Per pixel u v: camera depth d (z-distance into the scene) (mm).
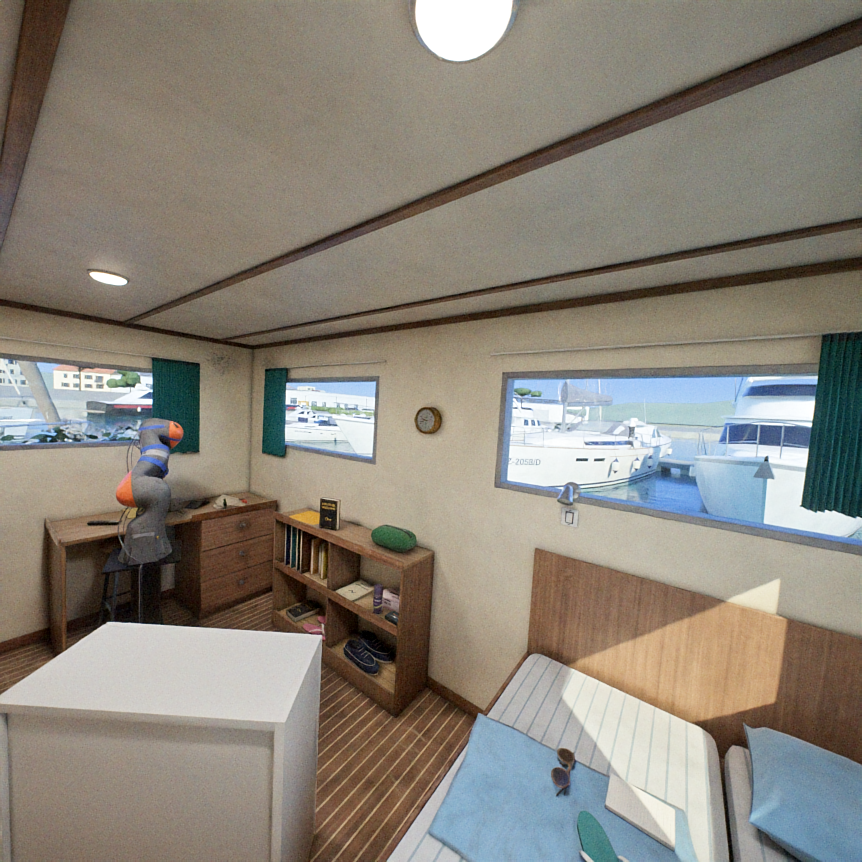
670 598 1271
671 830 866
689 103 537
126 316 2220
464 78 528
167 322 2333
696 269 1131
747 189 740
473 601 1791
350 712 1794
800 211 805
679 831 874
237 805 921
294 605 2588
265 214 937
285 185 808
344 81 543
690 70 498
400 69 519
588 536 1453
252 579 2755
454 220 918
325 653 2113
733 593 1181
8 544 2058
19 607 2114
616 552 1392
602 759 1054
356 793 1418
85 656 1071
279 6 445
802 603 1084
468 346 1780
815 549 1065
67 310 2142
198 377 2745
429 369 1931
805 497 1053
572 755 1028
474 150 671
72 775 924
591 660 1438
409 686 1847
